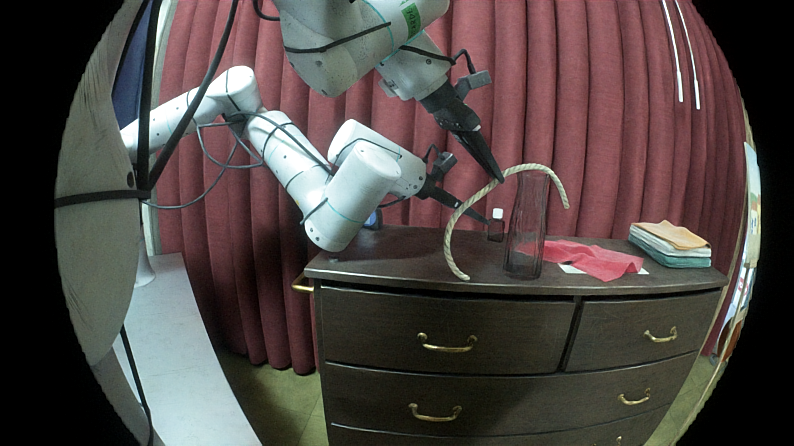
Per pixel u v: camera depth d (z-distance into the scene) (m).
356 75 0.384
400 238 0.911
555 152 1.101
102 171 0.094
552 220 1.133
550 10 0.940
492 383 0.698
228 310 1.327
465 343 0.681
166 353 0.516
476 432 0.734
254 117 0.767
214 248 1.266
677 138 1.018
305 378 1.338
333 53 0.345
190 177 1.182
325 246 0.687
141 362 0.457
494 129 1.109
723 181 1.000
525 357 0.679
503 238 0.959
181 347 0.551
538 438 0.730
